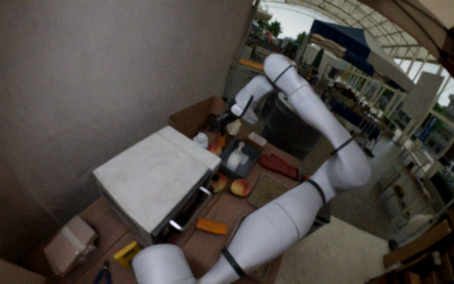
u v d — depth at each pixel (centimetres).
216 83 125.3
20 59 17.1
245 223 23.8
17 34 13.6
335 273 95.8
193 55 81.6
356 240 128.8
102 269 29.8
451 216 50.2
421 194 120.9
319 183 31.3
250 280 41.6
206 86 111.0
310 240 125.1
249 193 74.7
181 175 46.0
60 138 36.5
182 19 62.2
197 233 52.4
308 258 108.8
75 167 45.3
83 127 44.1
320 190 29.3
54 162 35.6
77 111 40.0
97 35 34.0
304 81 36.4
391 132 618.5
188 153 54.2
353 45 277.2
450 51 41.9
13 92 17.8
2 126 16.3
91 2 26.4
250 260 18.6
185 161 50.9
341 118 511.5
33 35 17.9
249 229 22.1
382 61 254.6
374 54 259.2
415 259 49.6
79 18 26.7
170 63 70.7
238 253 19.4
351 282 85.9
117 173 38.7
